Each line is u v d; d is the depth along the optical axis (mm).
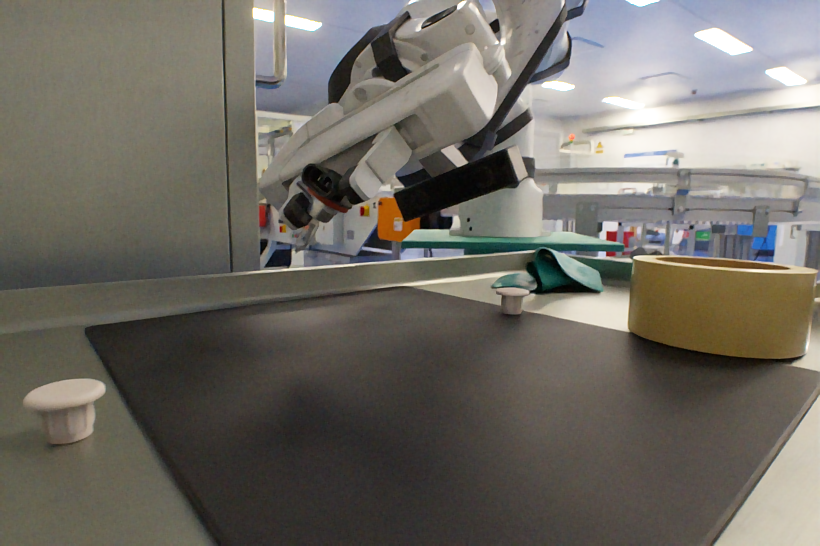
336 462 152
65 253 431
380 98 346
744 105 8656
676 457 155
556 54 818
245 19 512
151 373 228
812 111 7825
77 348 272
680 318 275
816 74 7278
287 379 224
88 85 426
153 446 164
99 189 441
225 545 113
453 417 186
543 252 526
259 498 132
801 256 4105
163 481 143
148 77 453
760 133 8487
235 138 522
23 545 113
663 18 5351
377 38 363
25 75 398
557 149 7064
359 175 278
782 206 1895
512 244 731
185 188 486
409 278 500
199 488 136
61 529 120
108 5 426
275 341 285
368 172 285
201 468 147
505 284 485
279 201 380
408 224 2556
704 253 8537
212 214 504
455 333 308
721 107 8978
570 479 143
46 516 124
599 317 366
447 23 336
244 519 123
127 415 187
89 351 267
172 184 478
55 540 115
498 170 394
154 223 473
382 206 2750
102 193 443
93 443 164
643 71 7514
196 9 470
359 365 245
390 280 485
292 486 138
